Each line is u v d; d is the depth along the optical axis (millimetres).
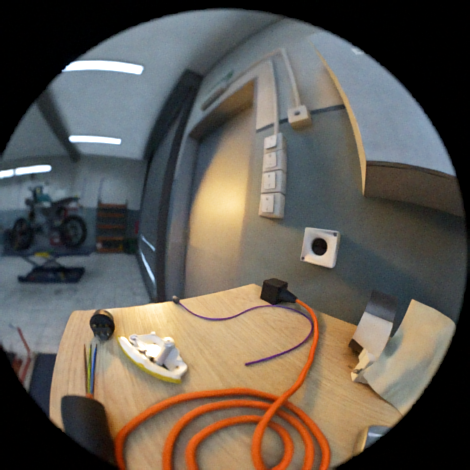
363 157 119
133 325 178
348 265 248
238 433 52
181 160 1111
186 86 936
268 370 133
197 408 74
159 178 1600
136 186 4083
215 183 938
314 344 164
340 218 261
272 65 267
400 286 138
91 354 93
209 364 140
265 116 393
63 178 2183
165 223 1289
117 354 114
